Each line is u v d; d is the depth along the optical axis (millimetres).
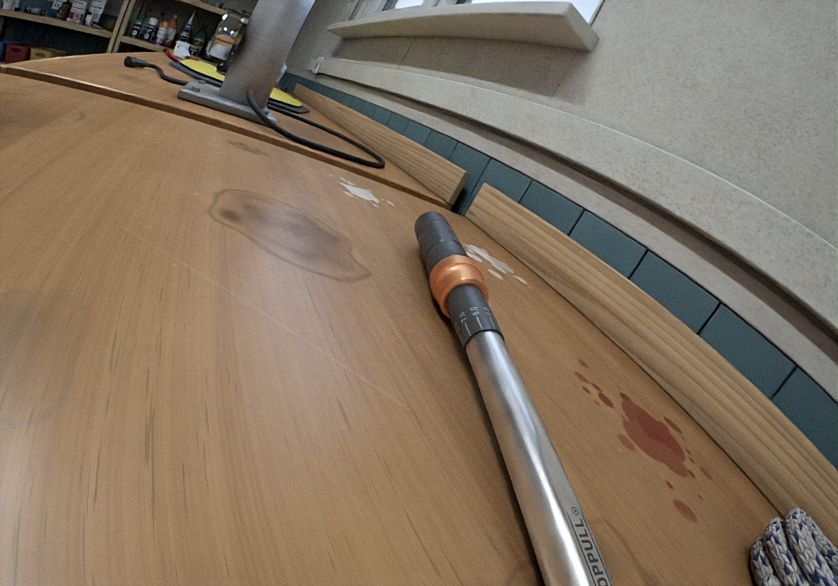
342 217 253
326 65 1339
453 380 141
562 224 439
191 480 60
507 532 84
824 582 55
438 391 130
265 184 238
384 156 768
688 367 266
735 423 219
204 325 100
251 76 432
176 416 71
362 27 984
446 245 208
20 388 50
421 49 801
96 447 53
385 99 887
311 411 94
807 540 74
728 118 274
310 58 1697
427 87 707
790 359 208
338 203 279
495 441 119
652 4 342
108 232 109
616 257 374
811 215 203
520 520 90
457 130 635
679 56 318
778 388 213
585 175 418
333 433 91
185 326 96
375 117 914
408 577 63
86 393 61
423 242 234
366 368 122
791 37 198
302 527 64
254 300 124
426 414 116
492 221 494
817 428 172
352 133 931
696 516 124
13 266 71
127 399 66
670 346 283
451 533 78
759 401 206
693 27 298
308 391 100
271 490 68
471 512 87
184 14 2063
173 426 68
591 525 98
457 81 666
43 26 1522
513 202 469
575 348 253
